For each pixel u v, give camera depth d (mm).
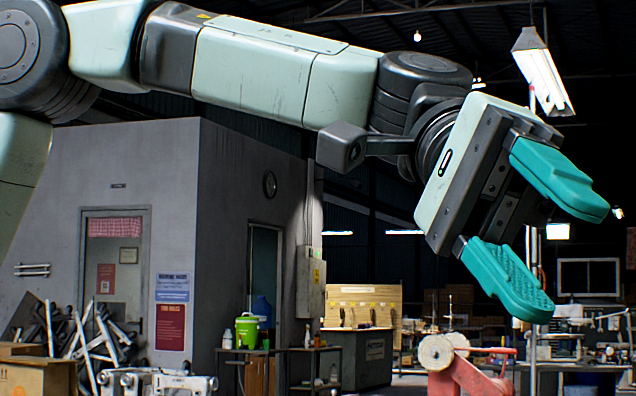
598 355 7872
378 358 13125
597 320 8383
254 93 663
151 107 14299
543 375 9117
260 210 9330
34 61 676
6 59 681
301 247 10207
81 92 730
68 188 8609
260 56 651
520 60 3643
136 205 8281
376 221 25431
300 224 10348
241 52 655
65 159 8667
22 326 8445
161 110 14591
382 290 15456
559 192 452
